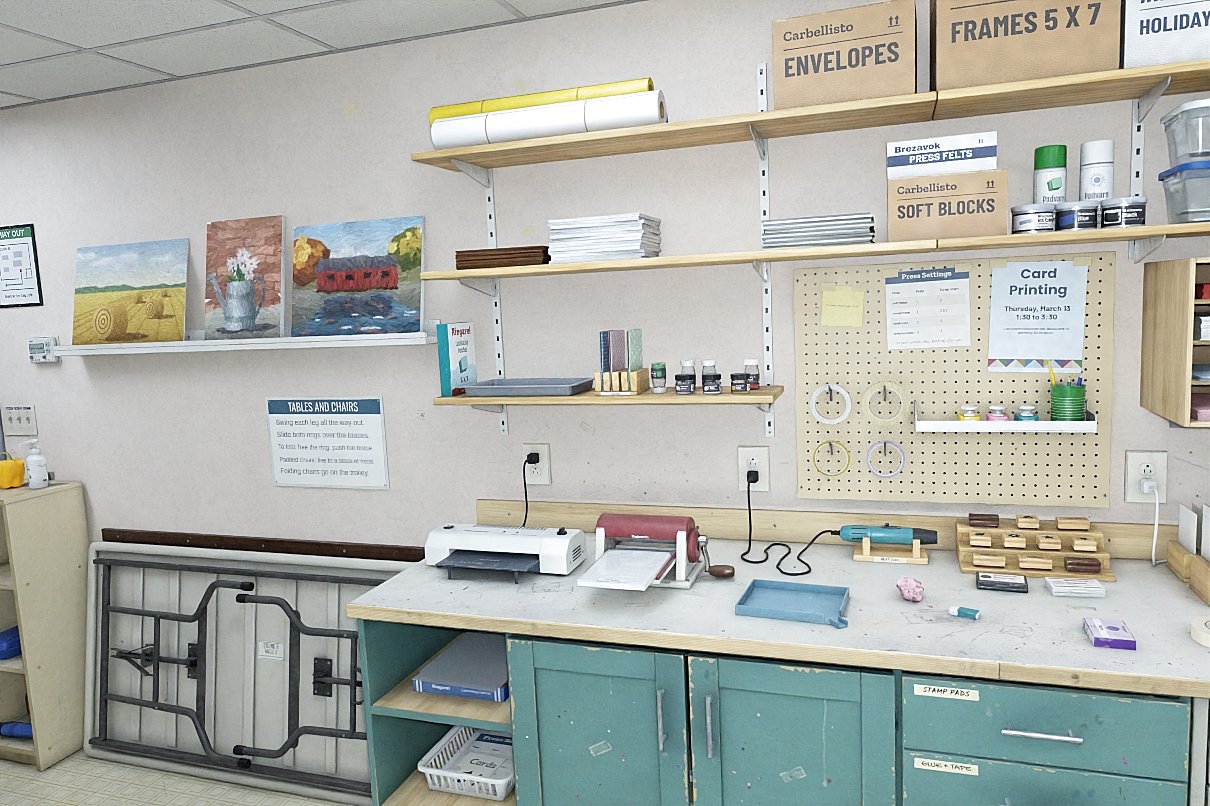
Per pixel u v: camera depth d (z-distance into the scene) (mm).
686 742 1686
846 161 2068
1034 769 1473
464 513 2552
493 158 2204
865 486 2133
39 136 2917
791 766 1627
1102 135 1885
